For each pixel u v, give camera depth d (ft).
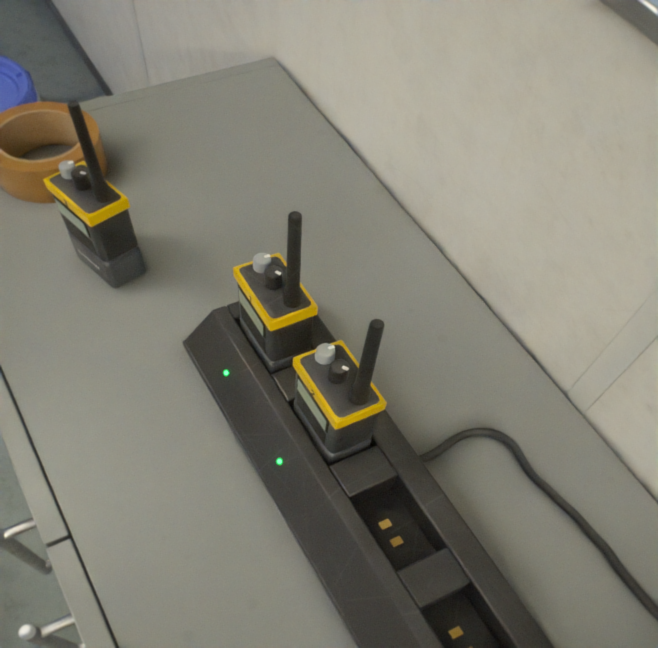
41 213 2.395
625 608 1.804
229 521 1.861
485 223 2.169
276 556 1.819
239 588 1.770
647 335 1.753
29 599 4.289
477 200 2.153
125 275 2.210
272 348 1.838
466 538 1.714
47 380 2.053
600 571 1.851
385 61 2.264
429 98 2.140
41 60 7.033
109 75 6.304
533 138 1.814
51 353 2.102
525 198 1.948
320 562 1.759
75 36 6.941
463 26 1.862
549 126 1.744
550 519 1.920
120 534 1.824
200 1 3.490
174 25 4.023
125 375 2.078
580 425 2.083
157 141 2.619
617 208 1.665
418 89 2.170
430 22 1.976
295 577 1.793
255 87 2.822
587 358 2.018
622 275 1.748
